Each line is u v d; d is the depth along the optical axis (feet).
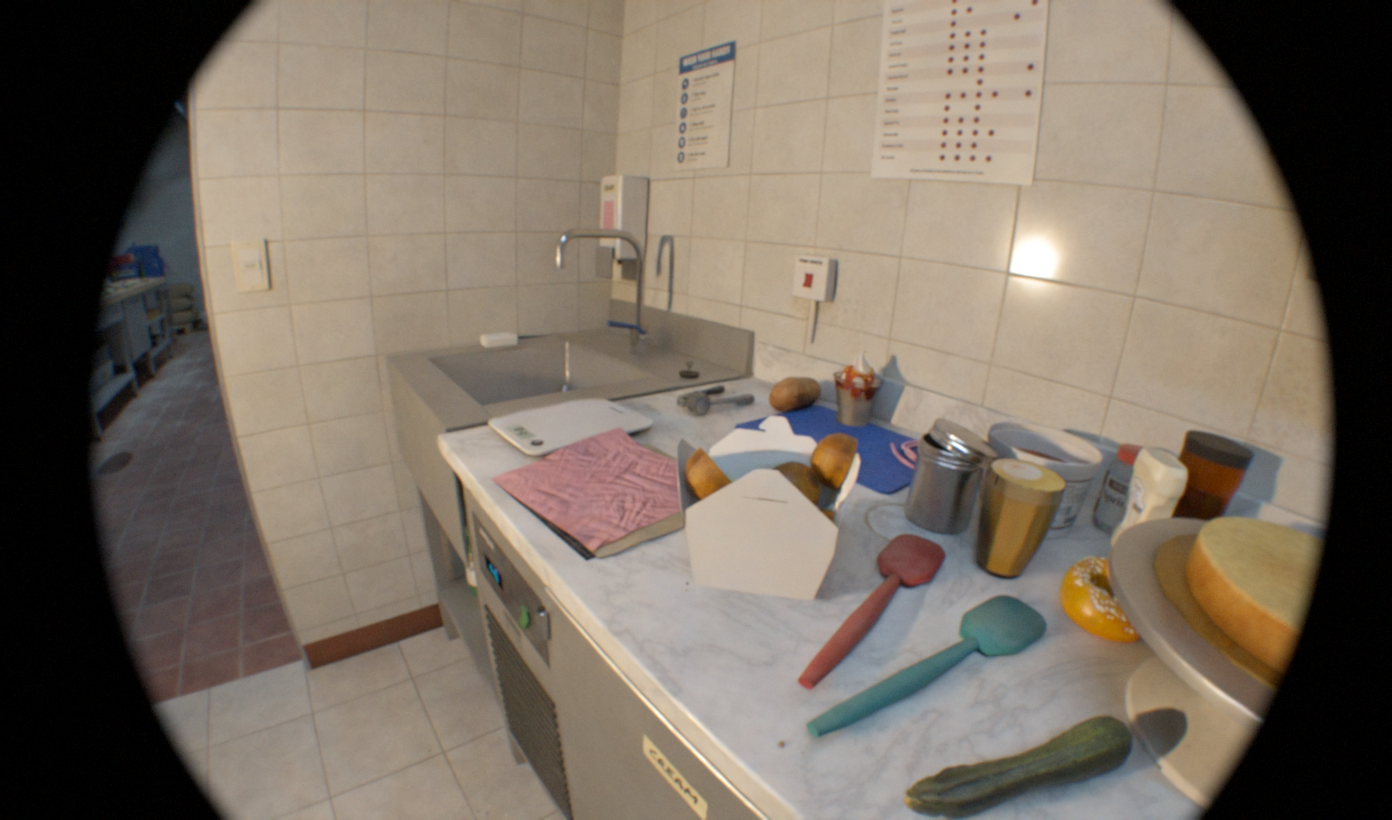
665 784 1.371
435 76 3.627
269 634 4.593
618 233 4.039
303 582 4.085
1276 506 1.687
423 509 4.474
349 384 3.971
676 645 1.356
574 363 4.813
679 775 1.287
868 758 1.036
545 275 4.880
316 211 3.402
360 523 4.339
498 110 4.064
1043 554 1.840
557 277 4.968
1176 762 0.906
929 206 2.776
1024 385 2.576
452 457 2.388
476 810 3.351
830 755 1.045
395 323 4.092
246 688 3.896
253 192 3.052
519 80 4.080
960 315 2.779
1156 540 1.194
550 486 2.121
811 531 1.441
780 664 1.310
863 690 1.176
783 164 3.482
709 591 1.586
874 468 2.501
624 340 5.005
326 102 3.175
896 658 1.336
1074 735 0.933
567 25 4.154
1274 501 1.720
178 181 18.141
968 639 1.354
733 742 1.073
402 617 4.851
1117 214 2.052
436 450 3.008
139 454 7.869
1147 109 1.827
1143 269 2.019
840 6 2.849
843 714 1.098
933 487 1.933
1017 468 1.664
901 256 2.979
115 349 10.178
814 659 1.271
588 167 4.797
